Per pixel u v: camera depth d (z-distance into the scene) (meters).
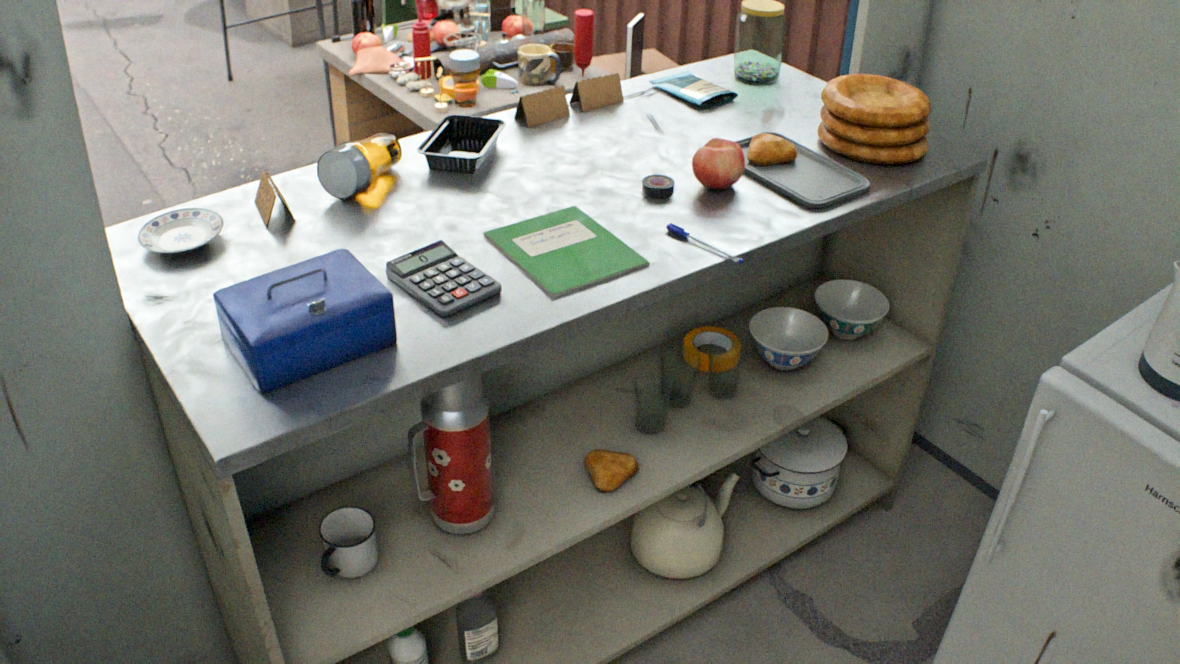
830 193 1.755
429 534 1.710
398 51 3.217
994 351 2.344
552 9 4.345
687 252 1.587
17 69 1.136
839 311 2.232
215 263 1.539
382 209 1.679
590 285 1.506
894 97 1.903
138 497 1.560
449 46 3.236
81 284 1.332
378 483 1.804
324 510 1.746
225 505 1.238
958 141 2.227
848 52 2.108
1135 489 1.442
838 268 2.328
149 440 1.523
